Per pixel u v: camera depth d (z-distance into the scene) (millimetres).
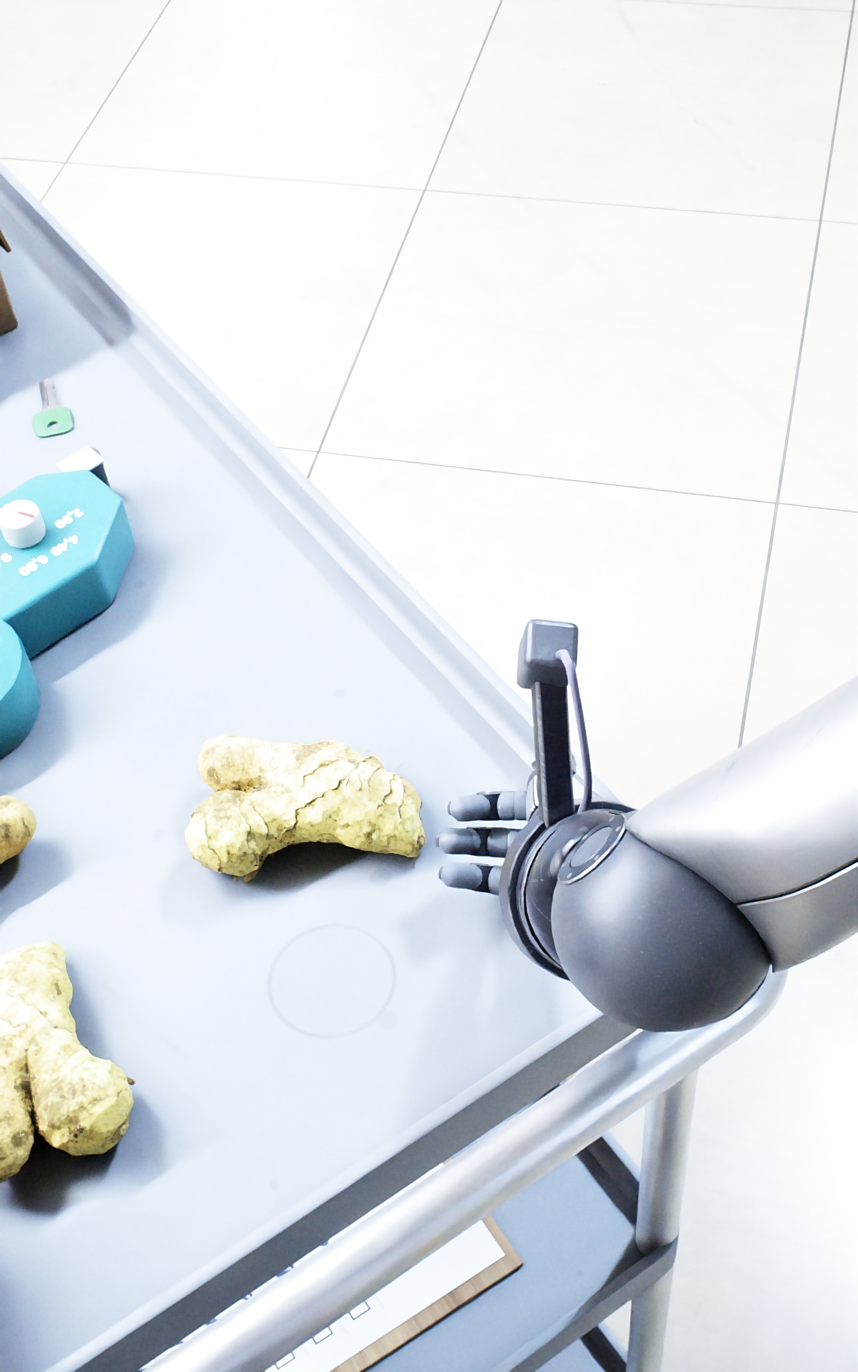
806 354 2239
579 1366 1280
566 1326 934
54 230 1045
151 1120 675
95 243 2527
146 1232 645
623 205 2490
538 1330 955
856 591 1962
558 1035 661
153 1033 700
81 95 2802
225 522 894
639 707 1876
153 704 816
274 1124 670
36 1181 662
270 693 815
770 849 457
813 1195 1504
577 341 2293
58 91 2816
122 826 770
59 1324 625
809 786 448
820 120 2588
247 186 2593
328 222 2516
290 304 2395
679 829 479
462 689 806
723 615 1954
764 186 2489
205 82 2799
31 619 823
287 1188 652
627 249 2417
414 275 2416
